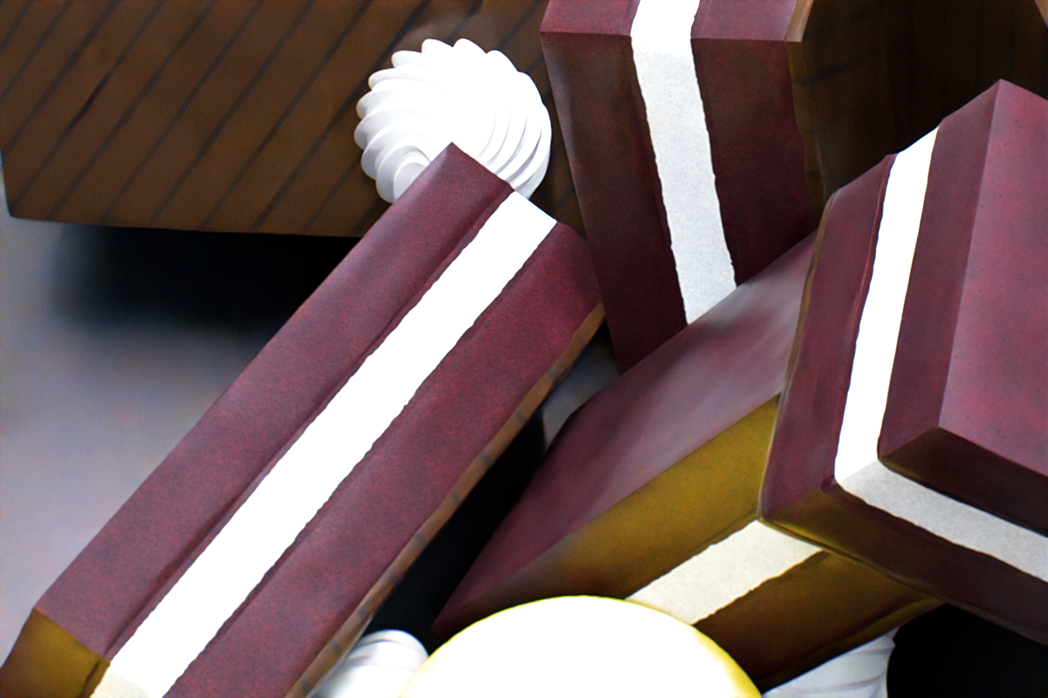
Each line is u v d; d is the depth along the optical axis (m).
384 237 0.471
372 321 0.460
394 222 0.473
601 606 0.405
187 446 0.434
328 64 0.526
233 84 0.530
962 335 0.328
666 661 0.394
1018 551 0.343
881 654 0.451
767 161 0.435
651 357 0.466
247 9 0.525
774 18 0.420
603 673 0.387
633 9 0.428
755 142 0.432
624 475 0.416
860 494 0.339
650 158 0.440
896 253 0.353
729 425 0.385
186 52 0.529
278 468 0.438
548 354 0.469
